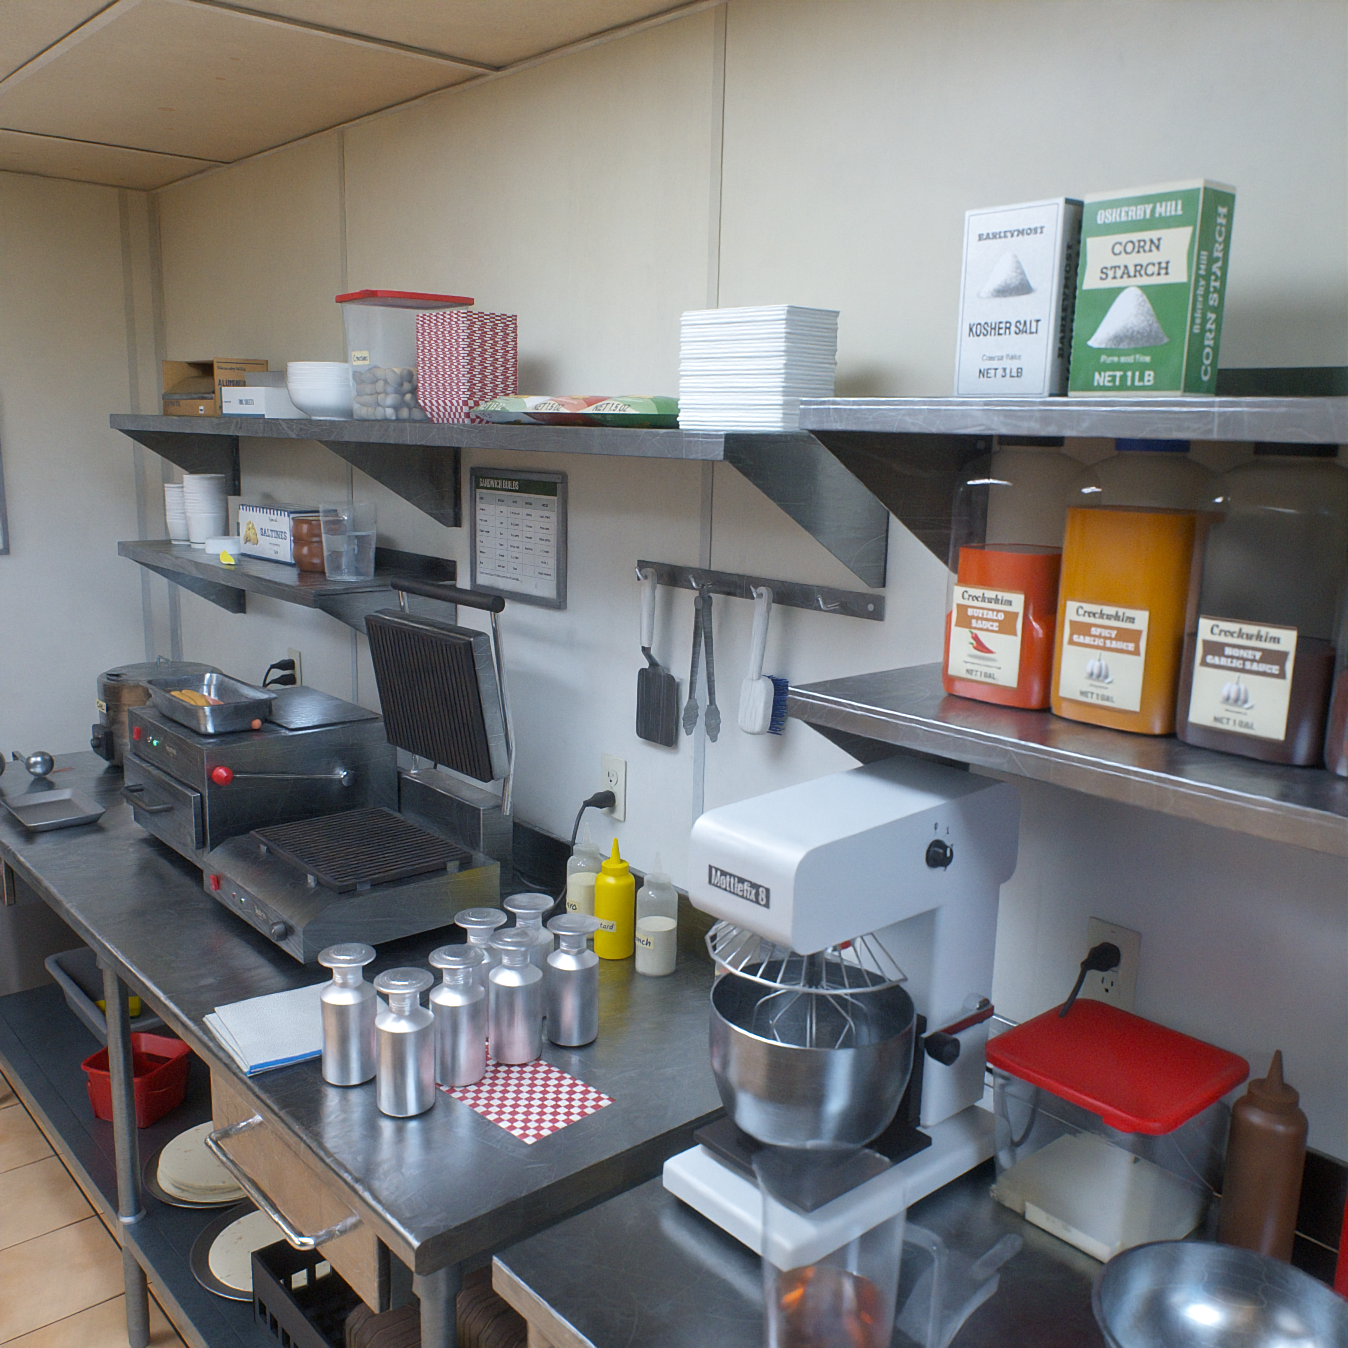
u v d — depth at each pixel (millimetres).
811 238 1808
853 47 1715
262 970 2045
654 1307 1257
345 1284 2211
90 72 2372
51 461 3577
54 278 3506
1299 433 1017
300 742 2475
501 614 2523
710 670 2019
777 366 1600
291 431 2420
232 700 2629
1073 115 1486
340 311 2885
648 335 2096
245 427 2577
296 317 3055
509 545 2460
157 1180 2507
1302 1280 1192
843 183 1754
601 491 2237
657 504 2127
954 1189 1464
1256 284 1350
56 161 3231
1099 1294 1159
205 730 2426
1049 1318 1255
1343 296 1287
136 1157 2366
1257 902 1425
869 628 1808
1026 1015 1679
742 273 1919
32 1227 2800
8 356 3463
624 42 2060
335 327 2912
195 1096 2820
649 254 2072
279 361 3152
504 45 2161
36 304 3487
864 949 1518
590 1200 1714
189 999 1938
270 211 3097
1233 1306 1223
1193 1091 1330
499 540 2484
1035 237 1304
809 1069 1291
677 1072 1754
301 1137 1586
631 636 2219
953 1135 1484
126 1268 2398
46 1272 2655
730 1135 1428
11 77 2401
